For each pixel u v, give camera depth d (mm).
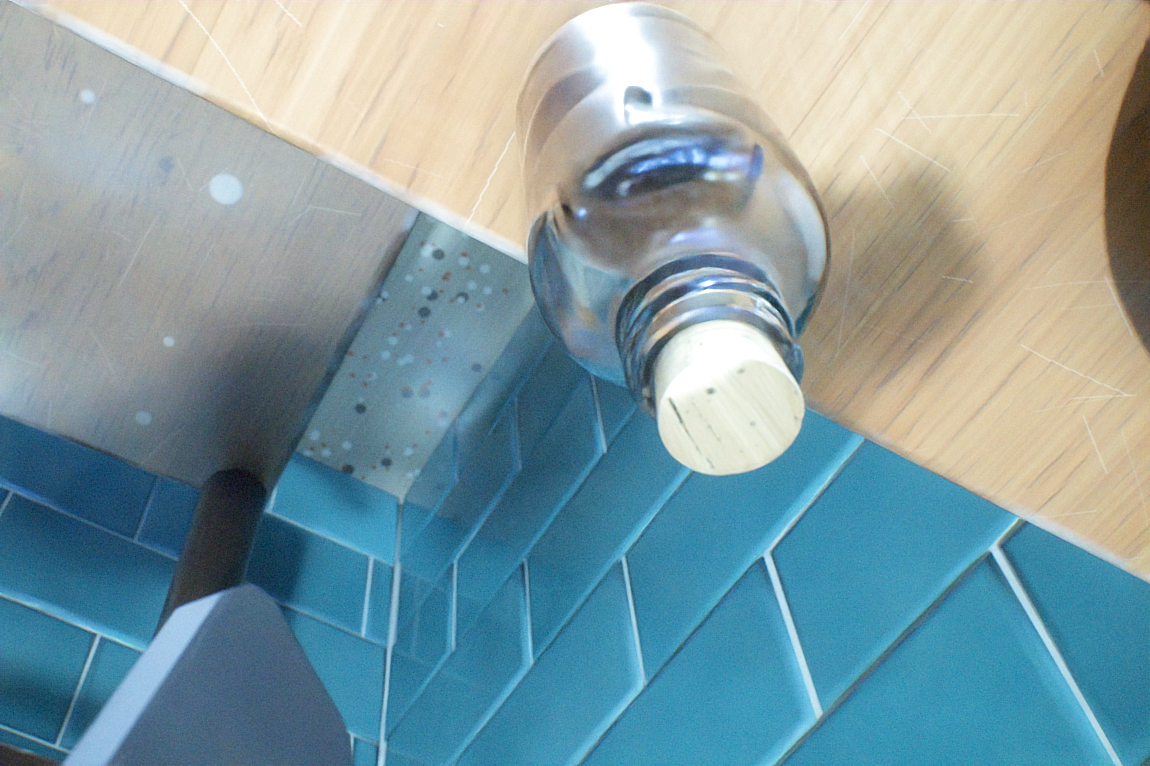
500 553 876
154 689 94
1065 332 238
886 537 492
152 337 576
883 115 218
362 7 210
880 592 480
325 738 110
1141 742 346
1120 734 354
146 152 532
